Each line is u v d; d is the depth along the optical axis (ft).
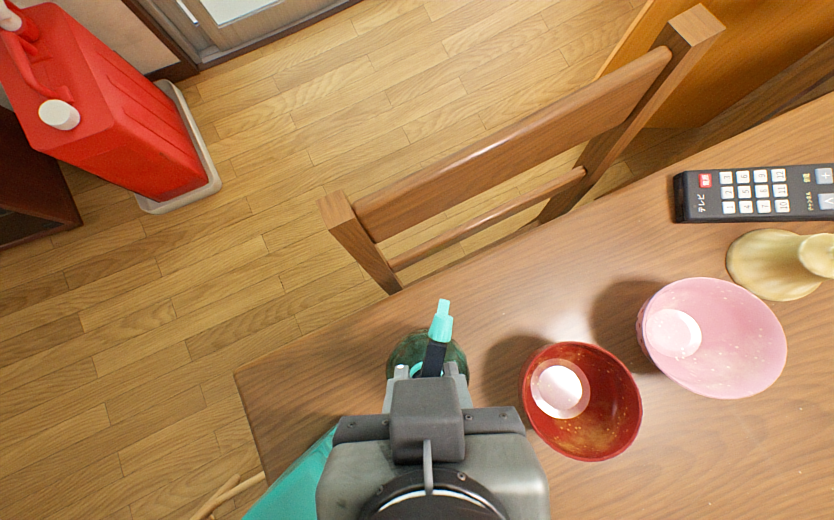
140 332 3.822
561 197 2.049
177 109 4.158
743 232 1.406
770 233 1.362
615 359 1.143
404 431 0.478
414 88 4.102
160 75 4.108
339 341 1.420
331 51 4.226
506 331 1.391
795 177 1.359
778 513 1.267
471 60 4.115
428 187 1.129
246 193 4.009
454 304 1.418
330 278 3.807
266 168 4.044
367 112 4.088
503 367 1.371
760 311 1.181
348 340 1.418
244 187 4.021
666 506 1.279
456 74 4.100
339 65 4.195
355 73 4.169
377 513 0.401
